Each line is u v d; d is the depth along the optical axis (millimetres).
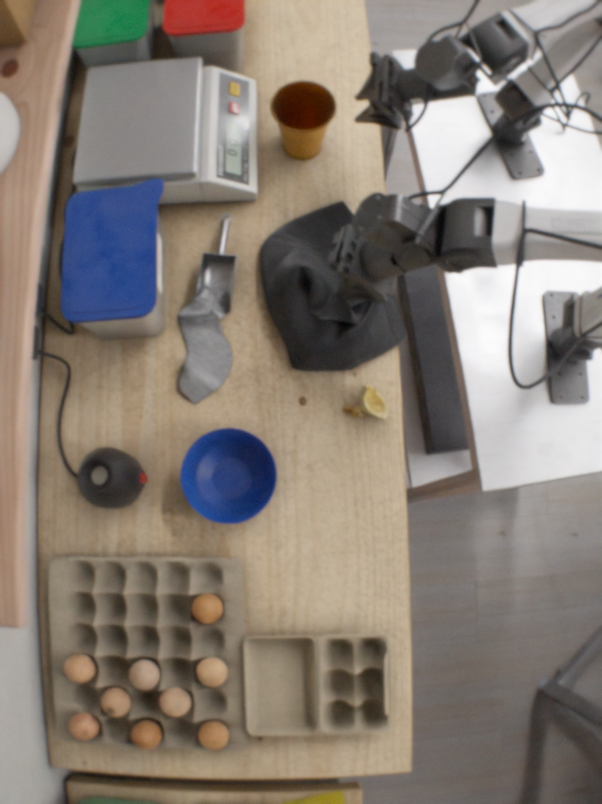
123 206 927
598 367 1054
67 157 1103
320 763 905
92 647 925
